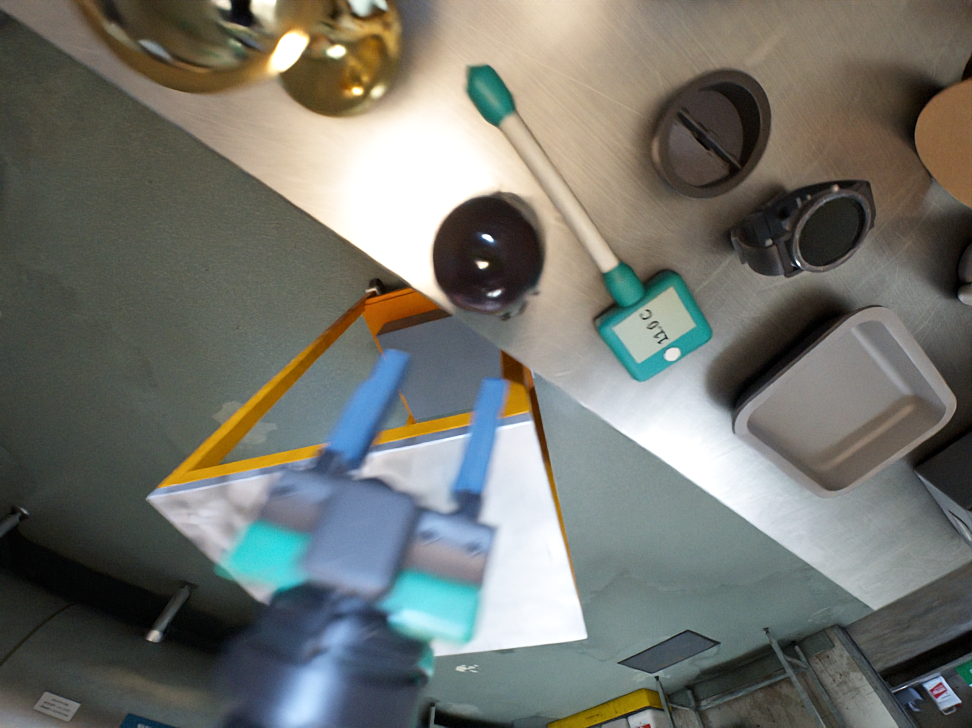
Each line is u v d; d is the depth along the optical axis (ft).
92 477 5.428
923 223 0.797
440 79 0.679
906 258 0.841
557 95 0.692
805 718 7.442
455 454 1.070
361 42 0.621
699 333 0.870
